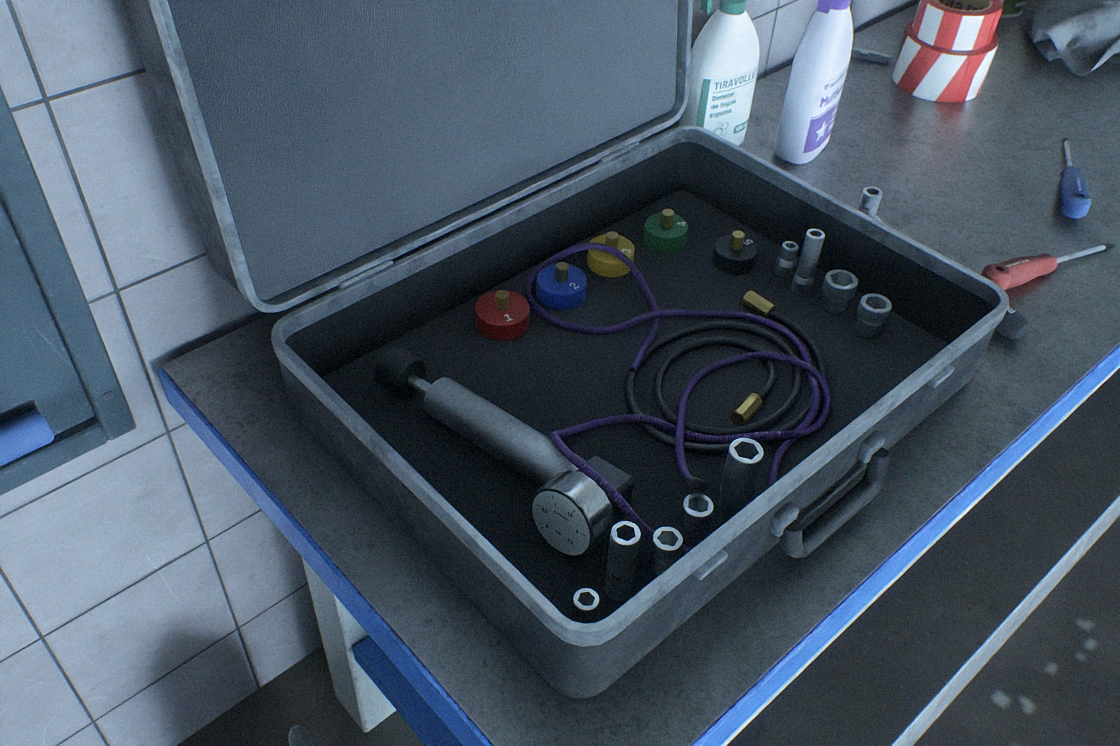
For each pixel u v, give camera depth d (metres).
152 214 0.935
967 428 0.985
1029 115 1.431
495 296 1.025
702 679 0.781
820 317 1.074
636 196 1.194
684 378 1.000
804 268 1.076
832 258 1.118
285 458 0.931
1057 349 1.073
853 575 0.856
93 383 0.956
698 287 1.105
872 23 1.661
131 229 0.929
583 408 0.965
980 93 1.474
